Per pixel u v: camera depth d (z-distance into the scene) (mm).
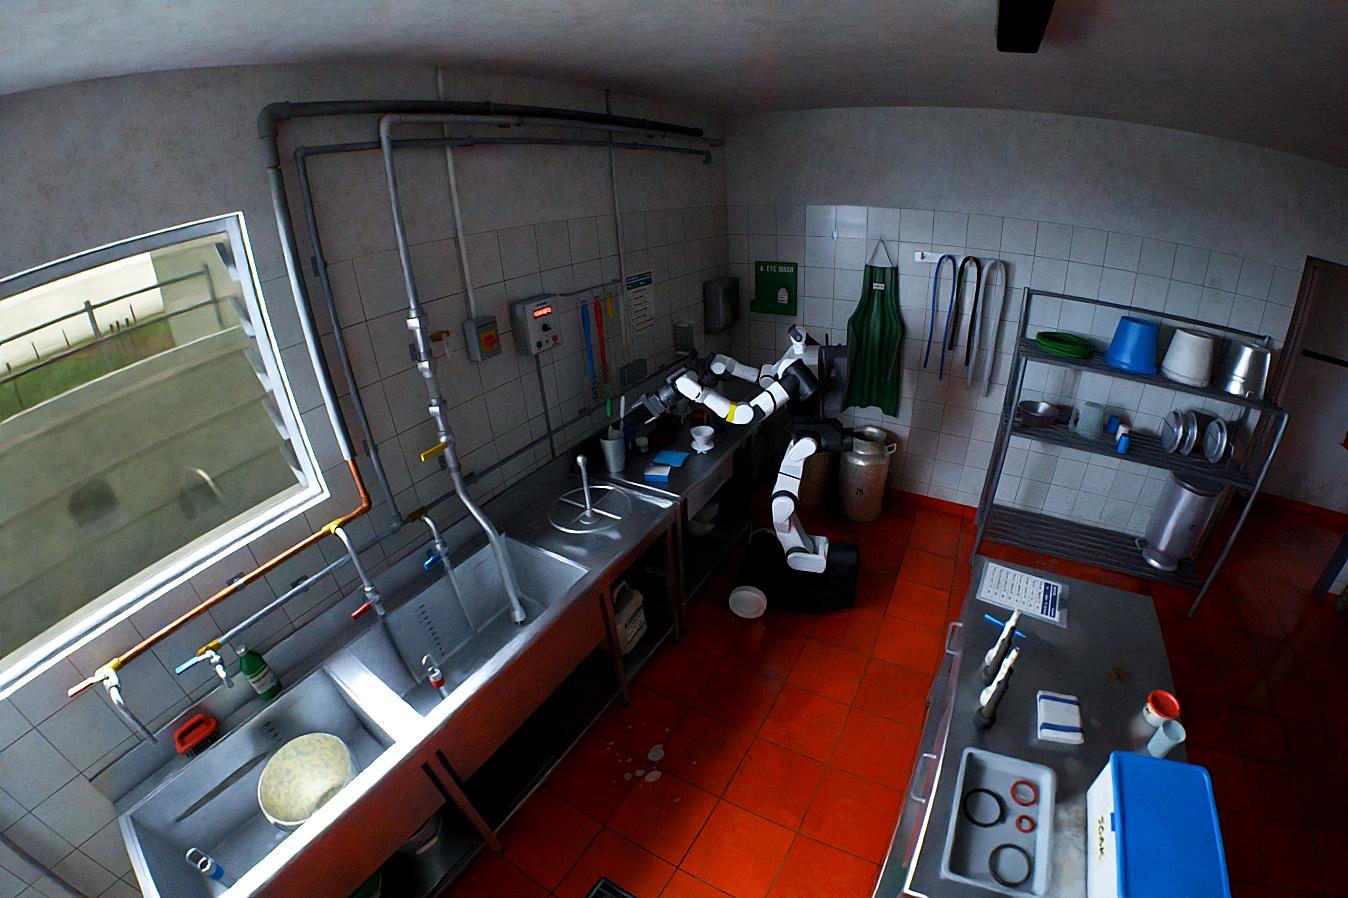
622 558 1871
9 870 565
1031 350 2355
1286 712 1493
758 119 2863
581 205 2128
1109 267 2192
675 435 2693
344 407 1444
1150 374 2010
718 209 3162
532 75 1664
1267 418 2811
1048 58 1224
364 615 1610
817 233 3031
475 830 1564
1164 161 1785
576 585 1737
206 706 1131
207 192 938
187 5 544
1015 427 2516
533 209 1907
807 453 2340
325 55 1018
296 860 866
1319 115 828
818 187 2889
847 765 1881
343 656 1445
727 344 3682
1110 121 1856
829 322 3261
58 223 657
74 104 596
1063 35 1003
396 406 1608
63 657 788
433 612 1788
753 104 2560
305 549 1405
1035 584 1527
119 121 698
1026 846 822
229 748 1134
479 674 1398
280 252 1155
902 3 1012
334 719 1460
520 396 2098
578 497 2272
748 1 1079
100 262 792
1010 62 1353
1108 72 1202
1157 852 617
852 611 2665
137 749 940
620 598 2305
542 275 2043
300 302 1202
